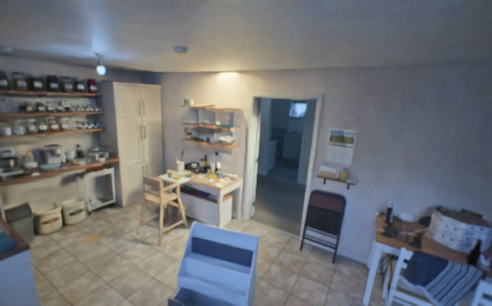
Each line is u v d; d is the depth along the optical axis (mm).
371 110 2570
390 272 2139
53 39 1847
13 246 1552
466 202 2279
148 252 2929
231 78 3456
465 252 2003
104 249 2949
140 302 2222
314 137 2943
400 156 2502
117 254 2868
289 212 4134
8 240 1563
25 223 2937
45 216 3142
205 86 3743
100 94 3692
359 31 1302
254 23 1242
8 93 2994
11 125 3069
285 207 4320
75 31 1570
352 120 2689
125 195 4027
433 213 2238
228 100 3555
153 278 2518
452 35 1302
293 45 1700
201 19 1215
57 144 3382
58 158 3386
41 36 1761
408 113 2398
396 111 2450
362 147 2684
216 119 3744
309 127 5232
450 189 2327
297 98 2984
